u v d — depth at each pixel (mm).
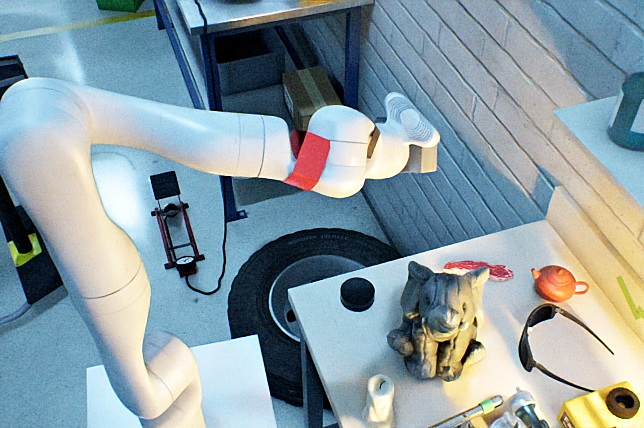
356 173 806
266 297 2347
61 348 2412
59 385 2314
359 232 2559
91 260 783
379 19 2313
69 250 769
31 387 2308
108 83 3469
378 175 923
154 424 1046
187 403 1054
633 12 1205
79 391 2299
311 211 2868
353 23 2377
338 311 1420
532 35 1506
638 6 1190
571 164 1486
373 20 2367
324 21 2891
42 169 688
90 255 779
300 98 2784
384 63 2367
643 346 1365
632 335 1383
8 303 2543
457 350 1278
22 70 2248
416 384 1306
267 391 1308
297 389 2160
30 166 684
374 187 2796
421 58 2074
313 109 2734
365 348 1360
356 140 798
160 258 2692
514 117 1658
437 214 2248
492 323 1401
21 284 2603
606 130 1163
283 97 2988
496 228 1883
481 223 1962
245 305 2307
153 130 758
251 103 3003
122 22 3858
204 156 756
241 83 3024
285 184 2977
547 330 1390
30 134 666
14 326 2474
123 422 1264
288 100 2896
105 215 765
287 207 2883
